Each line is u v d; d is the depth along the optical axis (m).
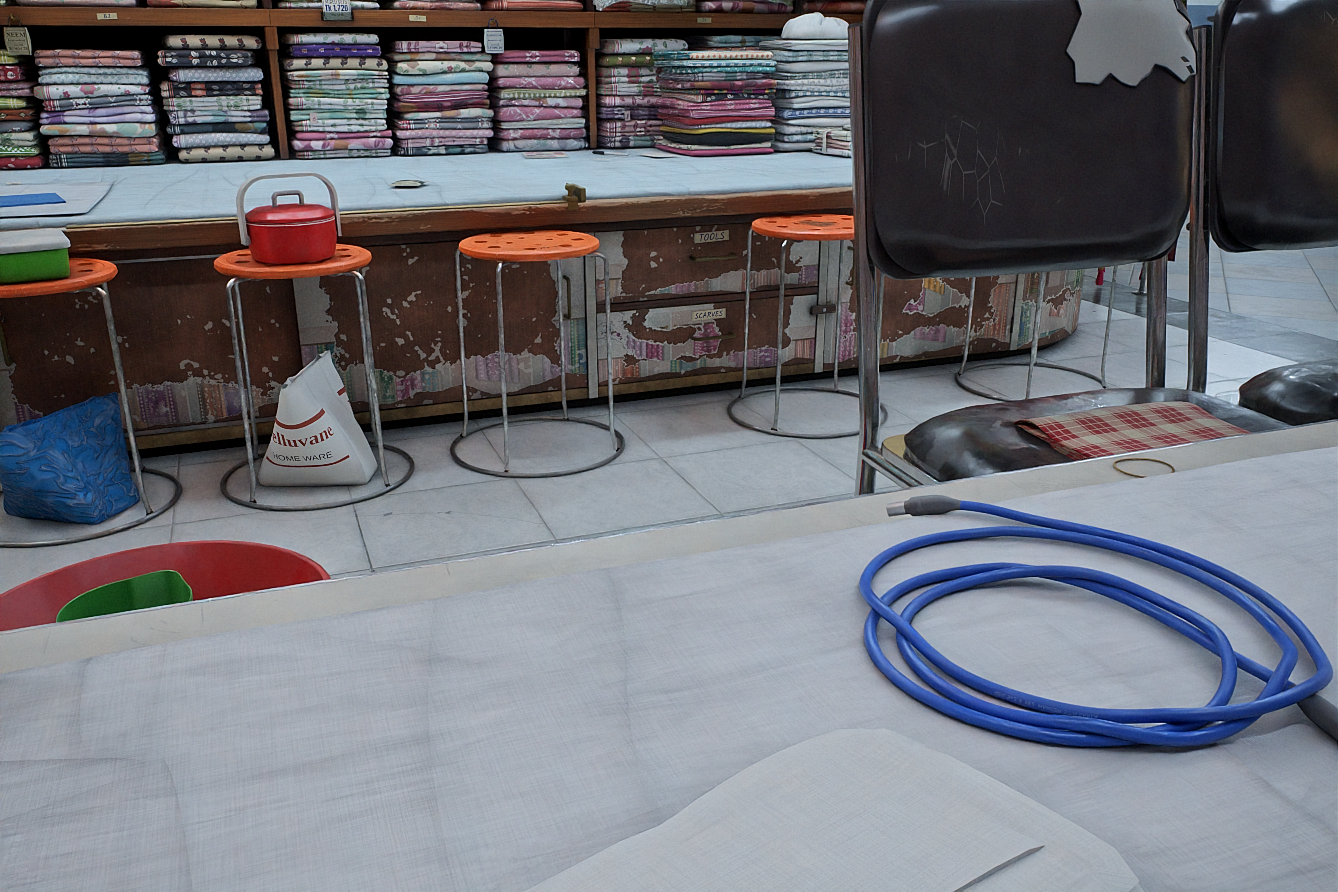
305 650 0.545
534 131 3.176
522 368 2.421
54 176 2.624
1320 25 1.228
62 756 0.466
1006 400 2.562
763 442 2.305
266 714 0.494
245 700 0.504
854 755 0.422
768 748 0.470
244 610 0.627
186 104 2.850
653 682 0.522
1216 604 0.592
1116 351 2.988
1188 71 1.169
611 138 3.265
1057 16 1.106
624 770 0.457
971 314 2.697
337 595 0.644
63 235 1.813
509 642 0.554
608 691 0.514
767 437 2.335
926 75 1.070
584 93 3.194
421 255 2.263
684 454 2.238
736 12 3.285
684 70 3.036
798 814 0.390
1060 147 1.135
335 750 0.470
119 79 2.774
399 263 2.252
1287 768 0.458
